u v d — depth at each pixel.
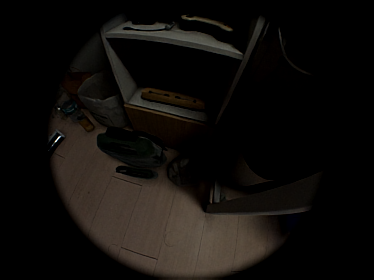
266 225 0.626
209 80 0.675
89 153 0.730
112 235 0.534
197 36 0.317
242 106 0.789
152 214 0.609
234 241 0.578
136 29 0.307
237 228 0.611
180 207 0.641
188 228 0.594
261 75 0.528
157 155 0.505
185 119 0.532
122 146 0.404
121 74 0.444
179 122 0.546
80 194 0.605
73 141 0.755
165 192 0.672
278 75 0.505
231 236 0.589
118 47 0.380
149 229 0.573
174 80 0.622
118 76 0.431
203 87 0.616
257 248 0.562
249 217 0.644
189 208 0.643
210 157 0.806
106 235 0.529
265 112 0.781
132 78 0.524
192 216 0.625
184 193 0.680
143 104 0.547
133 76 0.527
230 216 0.640
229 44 0.312
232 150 0.850
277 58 0.450
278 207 0.180
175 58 0.611
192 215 0.627
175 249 0.540
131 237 0.543
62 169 0.653
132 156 0.428
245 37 0.307
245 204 0.282
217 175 0.638
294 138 0.894
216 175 0.638
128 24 0.341
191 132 0.589
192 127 0.555
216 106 0.588
